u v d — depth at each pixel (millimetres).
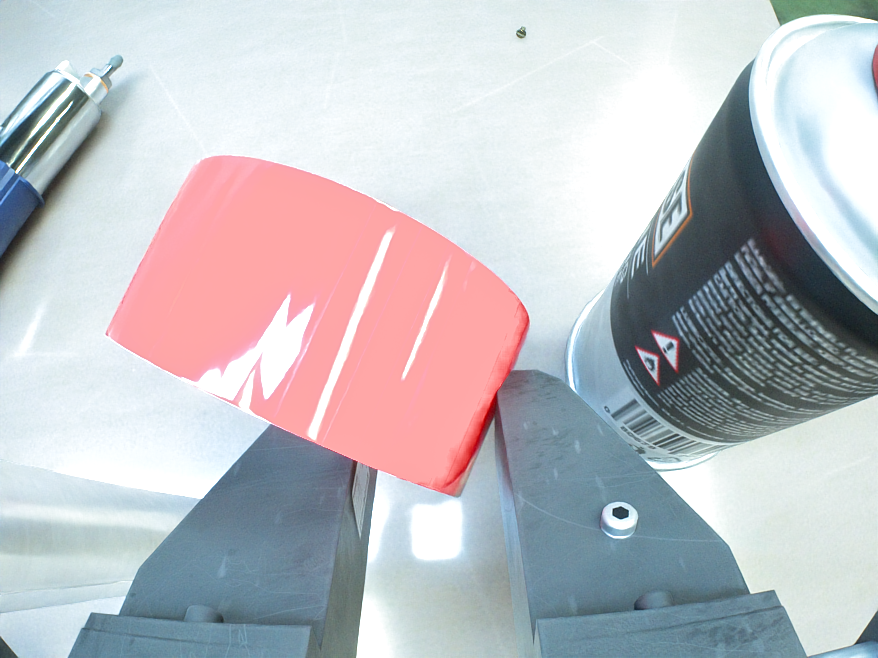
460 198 327
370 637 258
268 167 108
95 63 372
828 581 256
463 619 260
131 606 82
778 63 122
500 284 119
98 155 344
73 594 138
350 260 104
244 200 107
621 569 84
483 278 116
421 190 329
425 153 337
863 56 99
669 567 83
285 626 72
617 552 87
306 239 104
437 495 278
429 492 279
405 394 107
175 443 287
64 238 326
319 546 93
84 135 331
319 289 102
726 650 62
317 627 79
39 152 301
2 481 114
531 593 82
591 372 259
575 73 355
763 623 65
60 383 298
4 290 316
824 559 260
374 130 343
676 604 77
